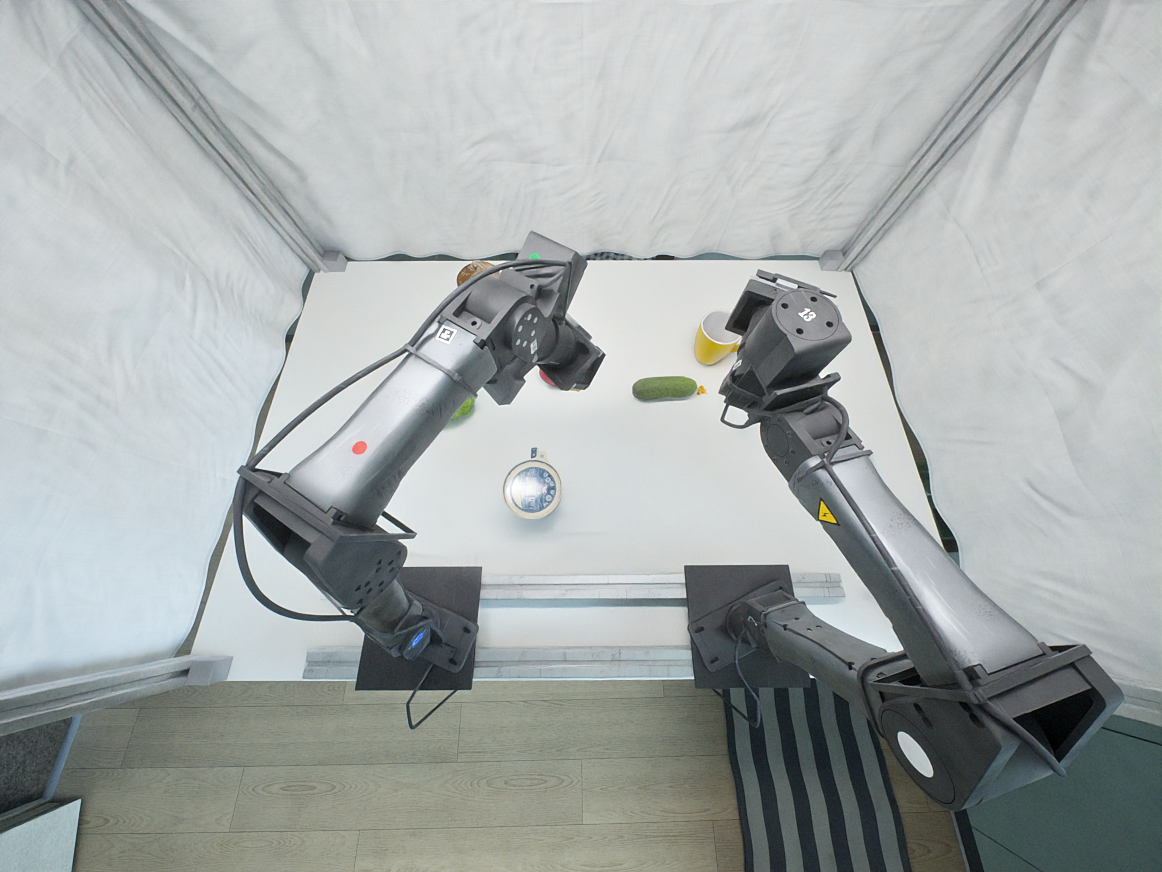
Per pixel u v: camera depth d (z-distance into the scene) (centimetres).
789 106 67.5
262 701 138.2
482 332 30.9
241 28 56.3
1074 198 53.5
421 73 61.7
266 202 77.7
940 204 73.3
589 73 62.3
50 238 48.8
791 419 35.5
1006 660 22.7
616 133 72.1
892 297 86.3
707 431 80.5
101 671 55.0
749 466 77.7
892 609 27.7
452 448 79.0
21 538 46.6
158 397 61.8
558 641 66.0
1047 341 56.4
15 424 45.8
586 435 80.1
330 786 129.4
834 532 31.9
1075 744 23.0
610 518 73.8
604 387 84.3
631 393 83.8
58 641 49.5
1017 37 55.8
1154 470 45.9
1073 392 54.4
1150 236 45.6
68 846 120.9
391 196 82.2
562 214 86.5
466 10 55.9
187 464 66.1
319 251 92.7
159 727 135.1
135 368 58.9
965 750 22.6
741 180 80.7
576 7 54.9
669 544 72.1
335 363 86.4
